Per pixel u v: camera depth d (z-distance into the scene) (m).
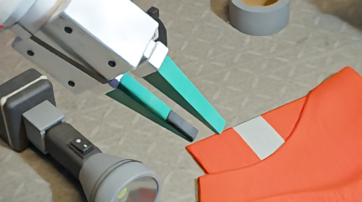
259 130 1.206
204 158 1.166
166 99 1.267
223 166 1.155
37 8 0.621
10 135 1.178
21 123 1.163
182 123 0.723
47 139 1.129
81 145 1.095
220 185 1.119
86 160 1.088
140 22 0.640
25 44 0.668
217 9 1.428
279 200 1.096
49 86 1.167
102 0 0.625
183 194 1.128
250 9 1.345
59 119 1.144
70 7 0.608
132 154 1.186
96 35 0.616
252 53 1.339
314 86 1.277
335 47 1.343
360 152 1.159
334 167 1.140
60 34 0.632
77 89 0.696
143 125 1.228
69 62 0.654
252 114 1.237
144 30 0.640
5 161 1.185
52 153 1.138
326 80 1.259
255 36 1.371
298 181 1.124
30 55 0.676
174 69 0.660
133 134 1.215
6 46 1.375
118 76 0.698
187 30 1.389
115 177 1.033
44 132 1.137
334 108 1.219
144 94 0.710
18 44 0.673
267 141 1.188
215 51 1.346
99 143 1.204
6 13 0.607
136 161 1.065
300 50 1.341
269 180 1.127
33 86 1.160
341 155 1.156
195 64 1.325
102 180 1.037
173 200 1.121
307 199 1.095
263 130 1.205
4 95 1.148
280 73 1.302
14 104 1.139
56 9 0.626
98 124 1.233
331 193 1.092
